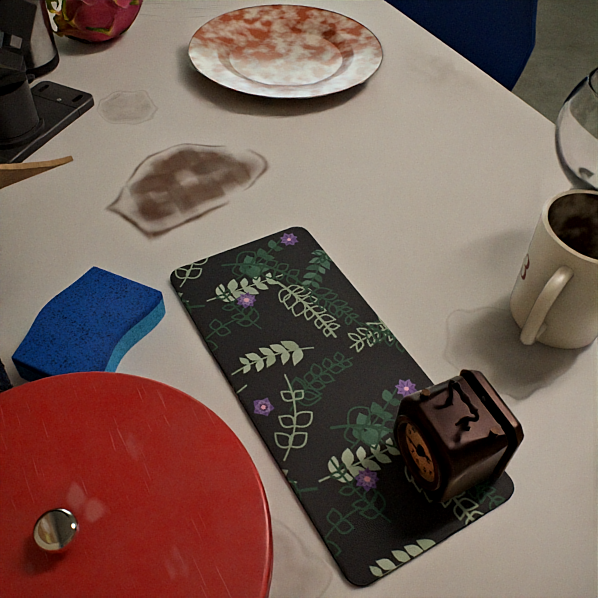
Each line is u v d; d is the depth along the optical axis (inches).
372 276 21.39
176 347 19.20
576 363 19.29
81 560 11.59
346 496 16.13
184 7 34.14
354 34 31.23
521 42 39.62
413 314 20.36
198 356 19.01
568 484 16.66
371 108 28.08
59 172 24.48
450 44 45.96
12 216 22.76
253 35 31.59
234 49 30.62
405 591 14.76
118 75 29.29
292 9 32.71
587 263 16.80
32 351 17.59
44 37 27.99
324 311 20.12
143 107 27.57
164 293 20.59
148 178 24.35
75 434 13.33
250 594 11.39
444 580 14.95
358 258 21.92
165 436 13.41
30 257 21.44
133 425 13.54
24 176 17.00
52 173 24.42
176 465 12.97
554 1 104.42
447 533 15.56
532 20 38.04
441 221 23.32
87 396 13.98
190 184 24.18
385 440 17.22
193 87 28.75
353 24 31.78
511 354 19.44
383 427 17.48
